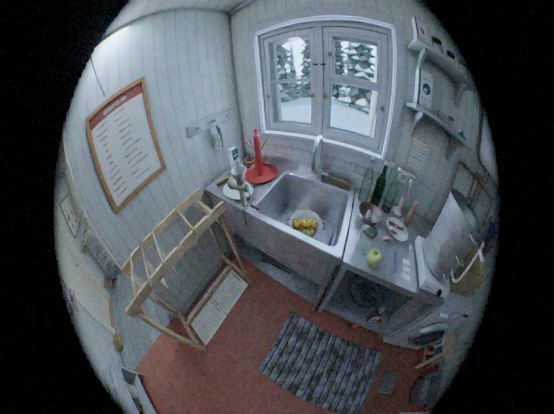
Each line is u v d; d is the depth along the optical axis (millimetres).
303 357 896
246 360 902
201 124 924
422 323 411
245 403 613
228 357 908
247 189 799
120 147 411
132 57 224
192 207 1083
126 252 564
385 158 708
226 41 774
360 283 1108
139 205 640
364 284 1092
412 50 225
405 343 602
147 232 729
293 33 637
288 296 1320
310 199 1177
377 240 633
